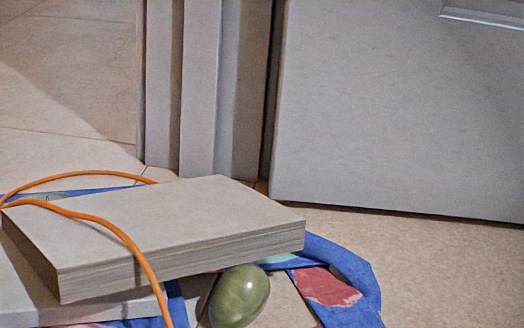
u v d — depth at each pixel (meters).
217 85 0.593
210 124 0.611
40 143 0.702
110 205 0.491
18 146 0.697
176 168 0.658
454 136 0.548
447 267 0.542
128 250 0.427
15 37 0.991
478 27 0.495
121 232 0.428
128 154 0.684
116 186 0.633
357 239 0.572
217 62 0.578
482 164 0.558
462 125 0.542
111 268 0.419
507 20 0.493
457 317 0.491
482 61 0.509
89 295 0.420
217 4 0.550
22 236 0.450
